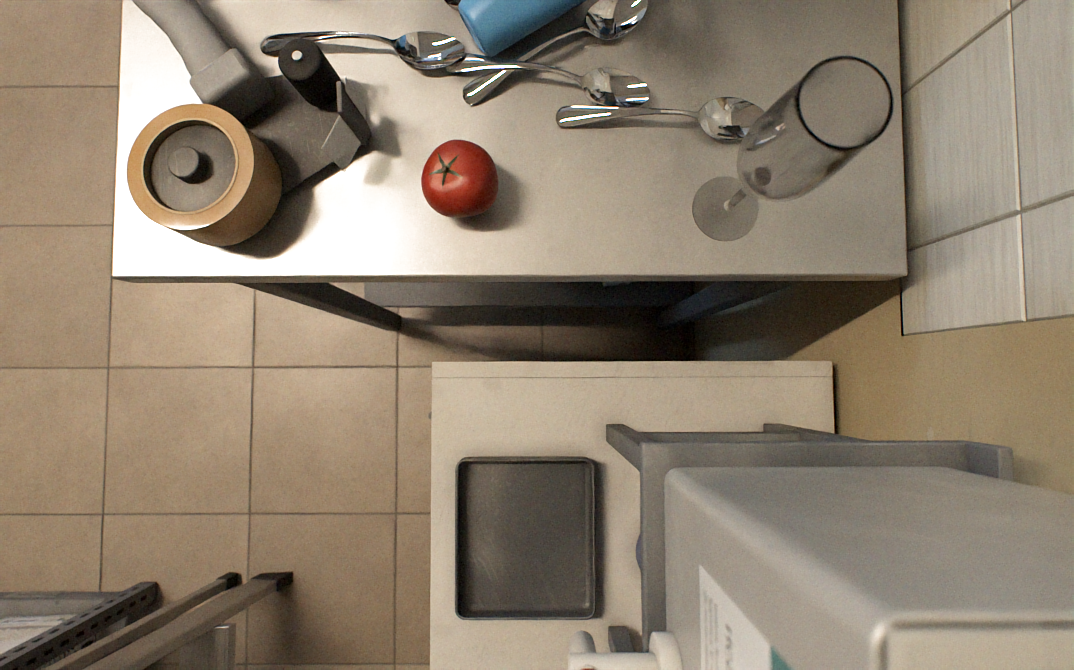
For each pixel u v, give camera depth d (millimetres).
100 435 1434
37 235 1462
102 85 1484
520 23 519
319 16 563
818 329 772
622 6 560
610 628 679
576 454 699
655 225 552
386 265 550
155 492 1427
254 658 1405
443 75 560
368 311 1154
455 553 668
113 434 1434
